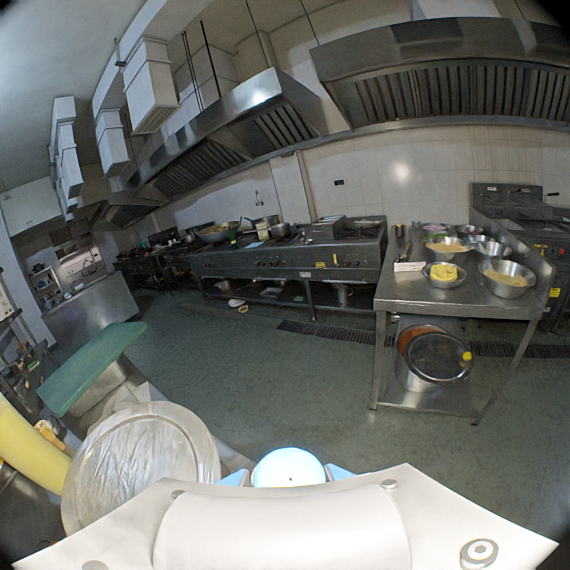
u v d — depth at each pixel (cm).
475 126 107.8
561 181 70.2
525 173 95.7
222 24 117.5
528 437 44.6
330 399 126.6
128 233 584.7
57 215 290.8
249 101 129.4
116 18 59.7
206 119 155.7
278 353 182.3
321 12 109.2
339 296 198.3
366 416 107.1
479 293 56.9
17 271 223.8
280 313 242.9
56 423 36.8
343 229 202.7
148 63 96.1
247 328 230.2
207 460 21.1
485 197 123.2
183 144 183.5
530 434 44.9
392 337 163.4
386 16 86.0
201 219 360.0
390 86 110.4
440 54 53.3
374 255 149.8
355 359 152.7
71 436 36.9
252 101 128.4
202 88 179.5
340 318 205.9
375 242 145.5
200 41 136.5
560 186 73.0
